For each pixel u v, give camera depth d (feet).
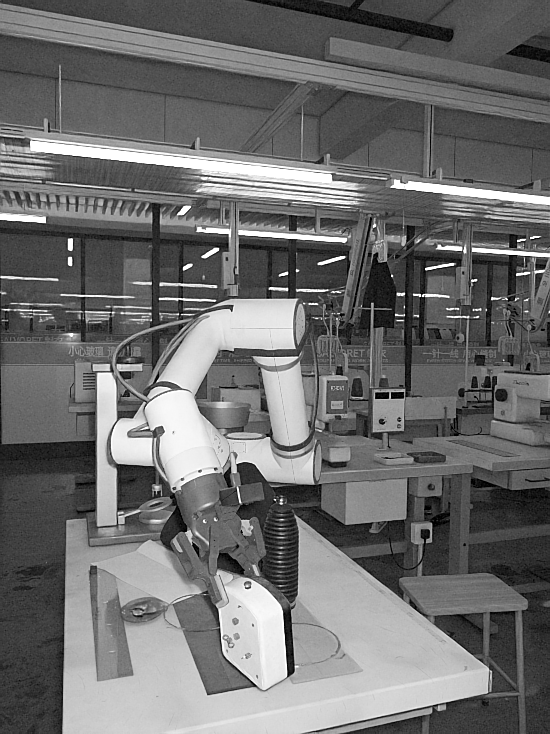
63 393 20.129
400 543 8.743
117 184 11.337
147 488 16.184
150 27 16.203
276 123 9.007
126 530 4.716
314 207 13.099
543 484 8.262
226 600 2.515
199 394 13.000
